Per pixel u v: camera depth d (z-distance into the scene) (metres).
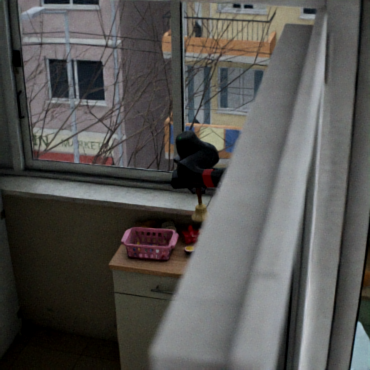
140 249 3.213
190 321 0.446
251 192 0.605
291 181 0.565
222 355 0.415
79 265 3.697
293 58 0.968
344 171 1.307
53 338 3.904
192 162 2.648
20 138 3.550
